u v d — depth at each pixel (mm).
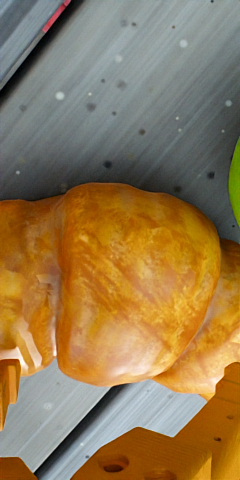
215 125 247
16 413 278
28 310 205
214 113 245
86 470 134
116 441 144
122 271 203
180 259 211
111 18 225
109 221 209
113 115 238
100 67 230
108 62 230
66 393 279
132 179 248
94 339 208
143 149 245
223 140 250
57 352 218
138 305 205
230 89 243
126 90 235
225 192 258
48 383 275
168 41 232
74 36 225
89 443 292
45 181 242
